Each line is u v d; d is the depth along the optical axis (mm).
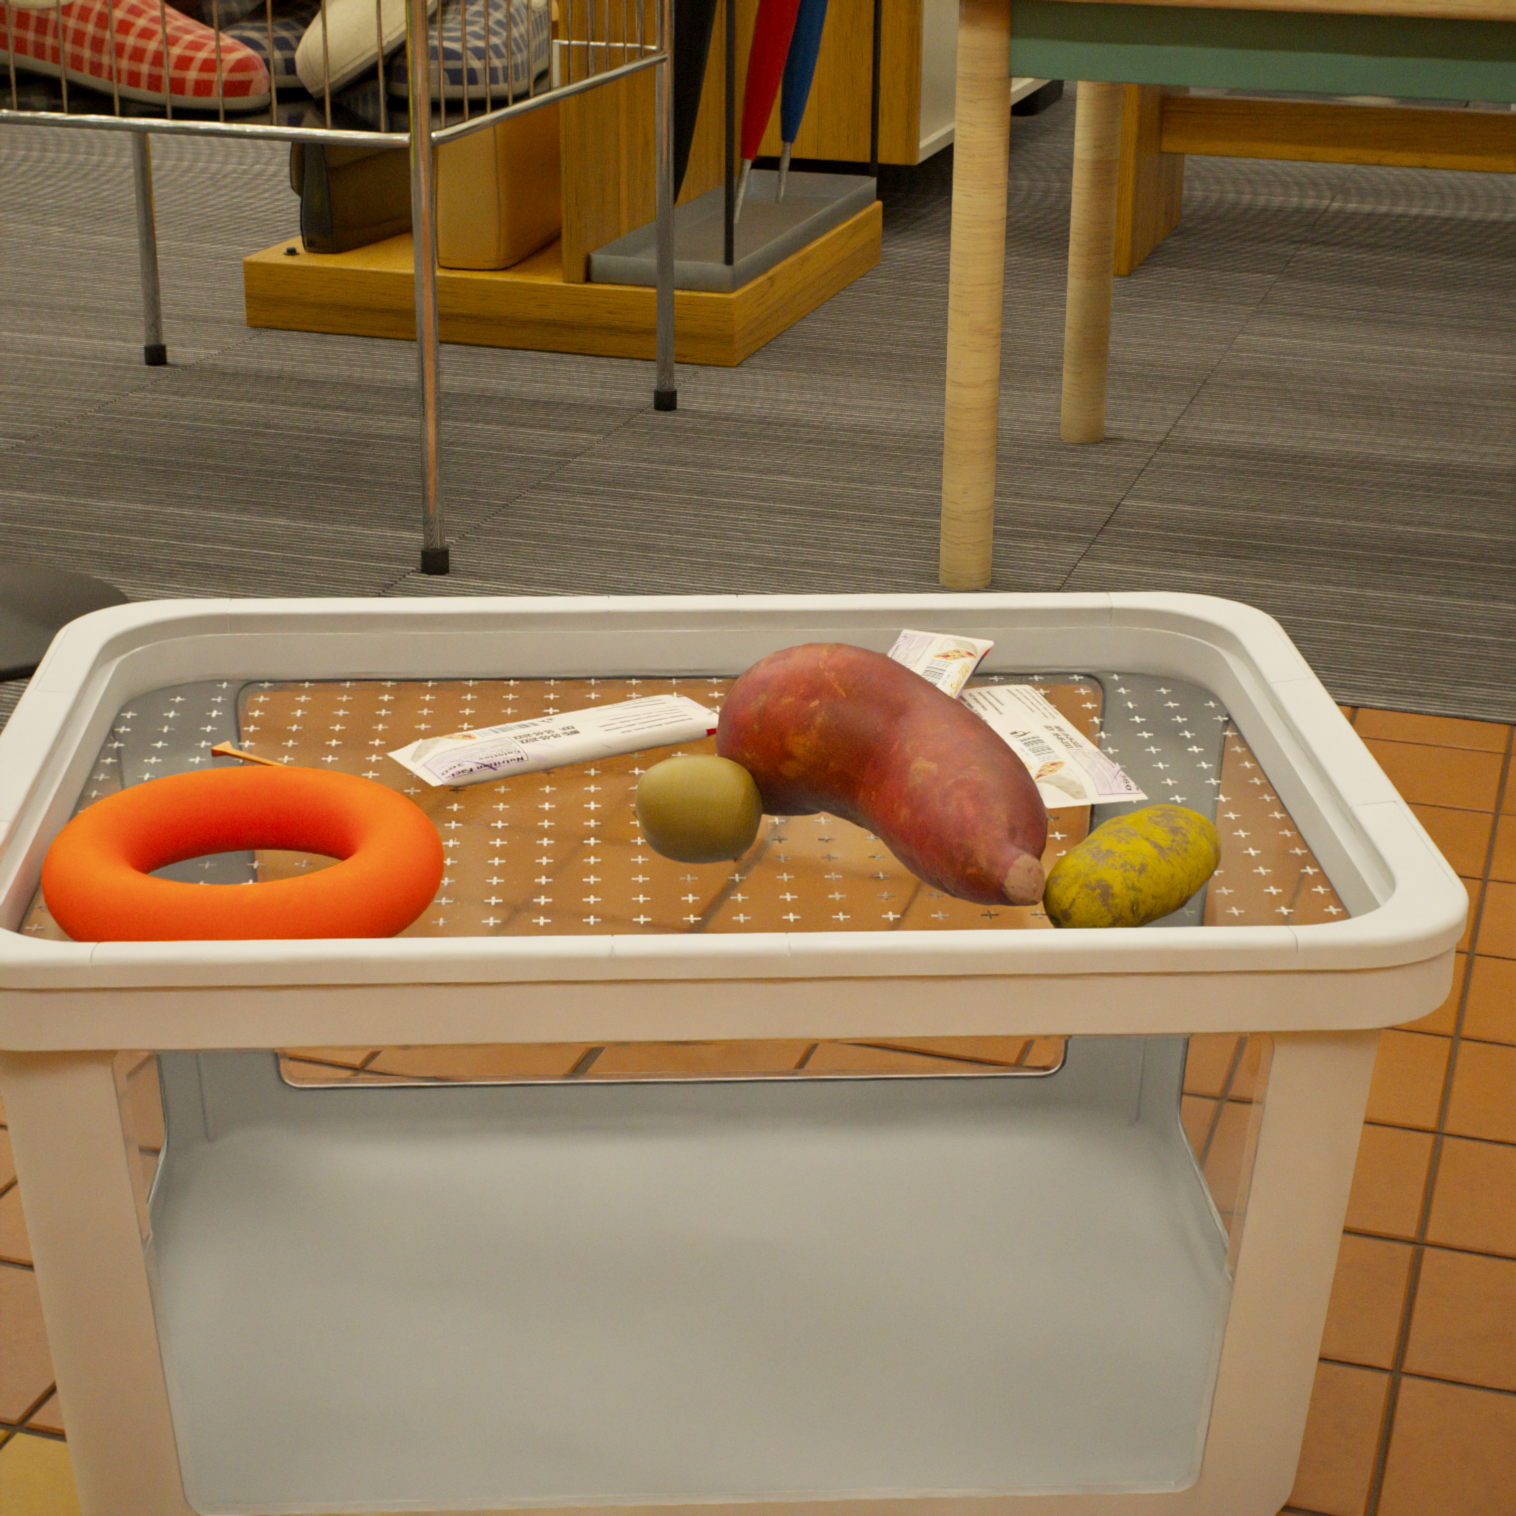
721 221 3228
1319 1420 1162
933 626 1314
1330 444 2625
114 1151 985
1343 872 1076
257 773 1104
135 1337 1019
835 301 3192
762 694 1098
